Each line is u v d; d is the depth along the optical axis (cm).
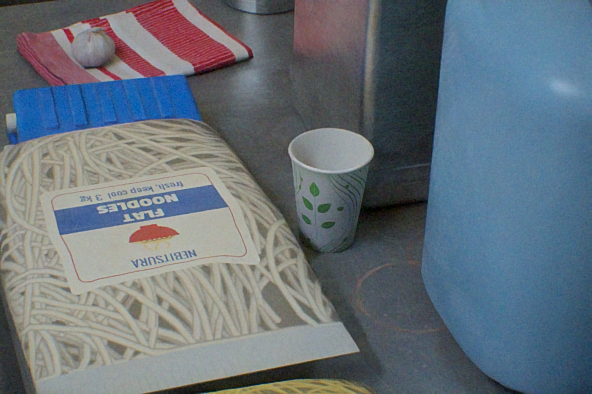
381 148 151.3
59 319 129.2
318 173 143.1
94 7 192.7
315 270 147.5
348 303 143.3
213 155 148.0
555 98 113.6
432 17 144.0
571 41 115.5
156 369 127.4
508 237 122.8
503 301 126.4
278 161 163.6
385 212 156.1
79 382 125.6
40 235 136.2
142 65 178.2
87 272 132.3
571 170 115.8
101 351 127.4
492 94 119.1
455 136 127.9
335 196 144.8
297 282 134.8
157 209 140.0
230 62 180.1
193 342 129.1
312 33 160.4
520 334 126.8
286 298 133.2
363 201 154.8
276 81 178.0
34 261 134.0
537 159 116.8
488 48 119.5
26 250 135.0
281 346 130.4
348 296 144.2
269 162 163.3
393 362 136.3
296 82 169.4
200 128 153.1
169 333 129.1
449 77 127.3
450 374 135.1
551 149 115.6
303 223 148.8
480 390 133.3
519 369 128.9
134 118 158.5
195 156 147.7
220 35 184.4
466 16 123.4
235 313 131.1
